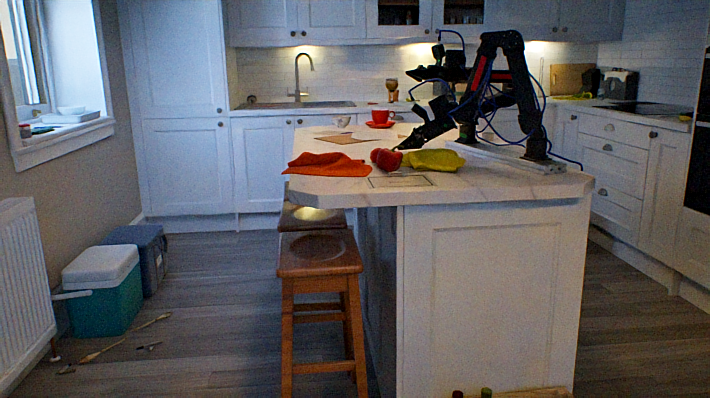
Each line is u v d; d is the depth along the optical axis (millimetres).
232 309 2775
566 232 1555
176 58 3670
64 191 2679
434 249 1535
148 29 3607
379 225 1897
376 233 1963
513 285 1592
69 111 2999
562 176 1570
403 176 1596
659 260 2908
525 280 1592
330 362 1708
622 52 4211
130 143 3715
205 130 3807
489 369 1658
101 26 3203
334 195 1415
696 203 2610
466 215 1513
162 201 3901
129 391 2101
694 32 3430
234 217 4037
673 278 2809
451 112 1722
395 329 1601
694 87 3452
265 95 4391
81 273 2429
